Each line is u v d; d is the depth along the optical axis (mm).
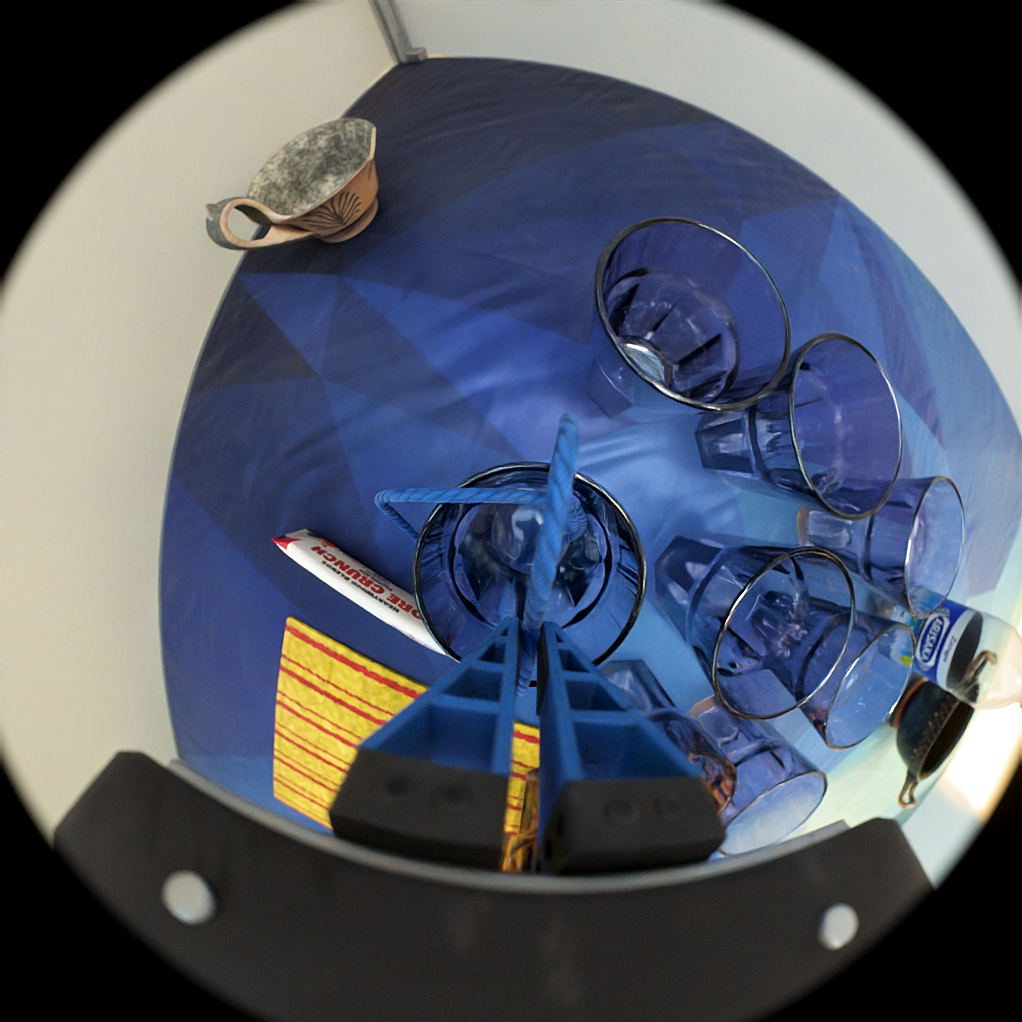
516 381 236
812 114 105
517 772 274
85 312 108
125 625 238
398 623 220
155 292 164
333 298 235
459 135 205
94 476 173
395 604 229
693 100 170
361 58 146
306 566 220
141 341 176
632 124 191
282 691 281
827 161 148
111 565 212
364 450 249
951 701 156
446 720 59
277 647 279
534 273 224
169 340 205
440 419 243
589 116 193
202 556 274
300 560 219
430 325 234
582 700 74
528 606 82
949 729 176
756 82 107
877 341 201
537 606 79
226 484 262
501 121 200
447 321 233
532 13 106
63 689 143
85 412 146
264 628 277
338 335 239
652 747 52
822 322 207
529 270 224
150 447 232
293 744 291
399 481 250
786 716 256
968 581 217
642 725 56
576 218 214
